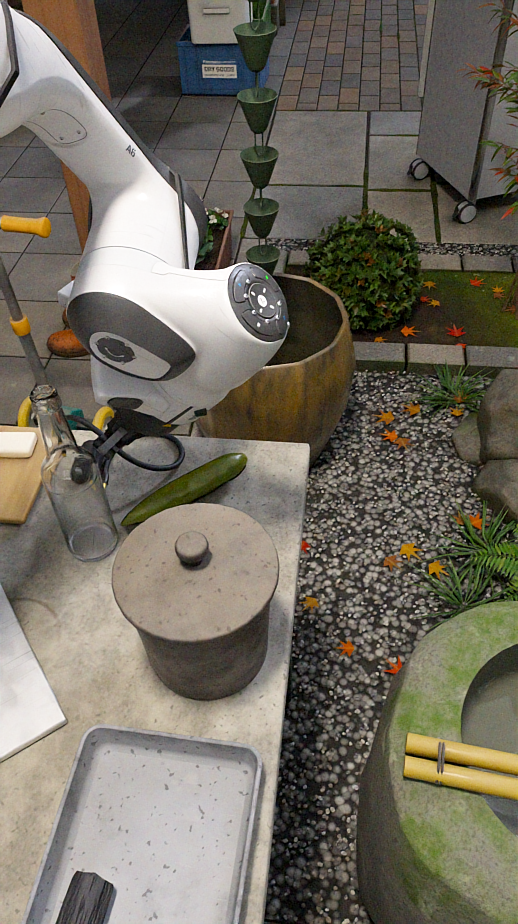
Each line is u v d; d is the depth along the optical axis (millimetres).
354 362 1677
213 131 3319
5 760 688
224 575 635
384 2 4569
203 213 646
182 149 3200
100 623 786
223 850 623
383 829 815
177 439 966
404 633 1529
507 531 1664
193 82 3565
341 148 3146
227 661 660
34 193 2968
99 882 587
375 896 974
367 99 3507
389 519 1730
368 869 997
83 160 577
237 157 3124
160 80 3791
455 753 774
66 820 630
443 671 860
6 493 897
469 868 718
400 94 3546
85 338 591
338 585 1609
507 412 1735
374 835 896
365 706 1416
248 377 642
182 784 662
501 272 2378
